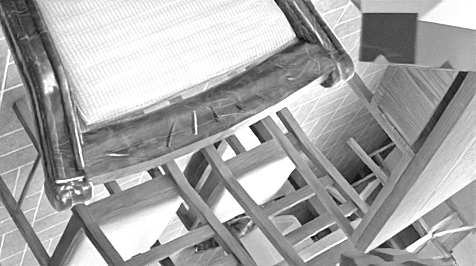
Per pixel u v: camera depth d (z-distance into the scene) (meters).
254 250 5.633
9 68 2.587
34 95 1.039
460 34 0.155
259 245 5.615
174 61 1.091
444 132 1.613
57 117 1.033
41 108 1.030
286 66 1.145
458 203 5.388
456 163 1.932
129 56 1.078
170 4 1.117
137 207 2.700
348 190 2.974
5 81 2.635
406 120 1.722
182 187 2.771
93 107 1.052
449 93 1.788
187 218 3.275
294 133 3.110
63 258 2.779
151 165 1.072
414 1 0.150
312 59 1.156
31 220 3.635
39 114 1.033
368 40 0.161
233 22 1.129
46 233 3.846
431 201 2.192
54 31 1.073
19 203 2.962
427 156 1.717
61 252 2.807
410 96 1.663
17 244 3.776
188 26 1.111
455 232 5.052
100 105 1.054
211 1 1.132
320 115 4.541
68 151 1.031
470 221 5.339
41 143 1.040
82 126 1.062
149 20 1.102
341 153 5.427
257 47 1.133
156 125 1.075
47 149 1.027
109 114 1.057
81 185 1.029
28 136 3.005
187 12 1.118
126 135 1.059
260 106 1.121
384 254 0.170
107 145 1.046
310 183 2.363
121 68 1.071
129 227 2.754
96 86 1.058
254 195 3.235
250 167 3.011
